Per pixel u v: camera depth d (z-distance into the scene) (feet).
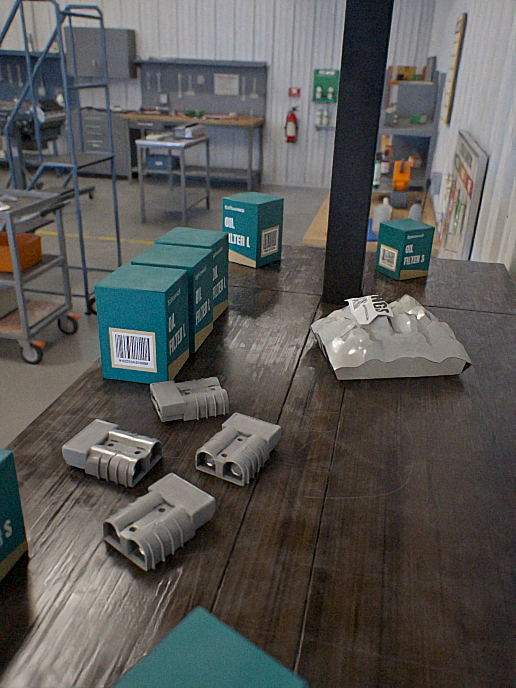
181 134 20.740
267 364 2.704
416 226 3.765
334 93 26.898
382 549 1.702
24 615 1.474
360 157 3.071
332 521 1.797
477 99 7.479
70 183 27.788
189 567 1.620
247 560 1.650
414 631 1.465
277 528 1.764
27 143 22.237
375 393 2.497
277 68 27.054
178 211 21.297
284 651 1.405
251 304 3.358
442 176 10.569
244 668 1.012
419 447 2.157
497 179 5.348
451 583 1.602
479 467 2.063
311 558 1.664
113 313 2.402
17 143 21.444
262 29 26.577
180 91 28.183
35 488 1.894
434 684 1.346
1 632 1.431
